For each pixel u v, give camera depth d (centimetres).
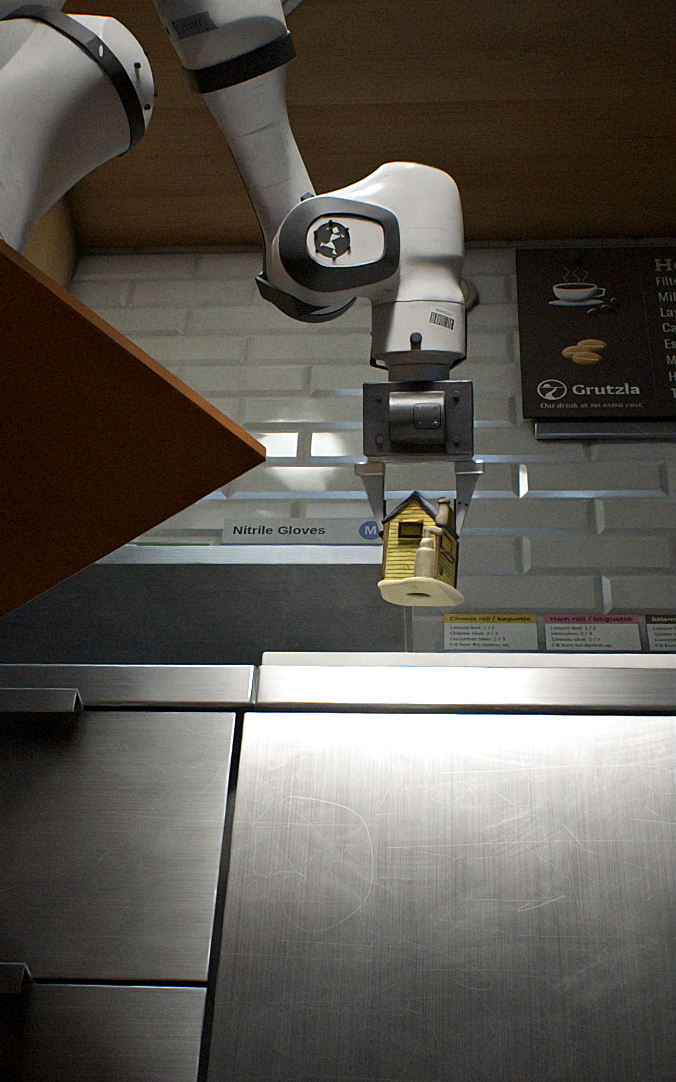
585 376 238.0
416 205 134.8
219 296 259.5
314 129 248.2
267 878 108.0
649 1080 97.0
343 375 244.8
